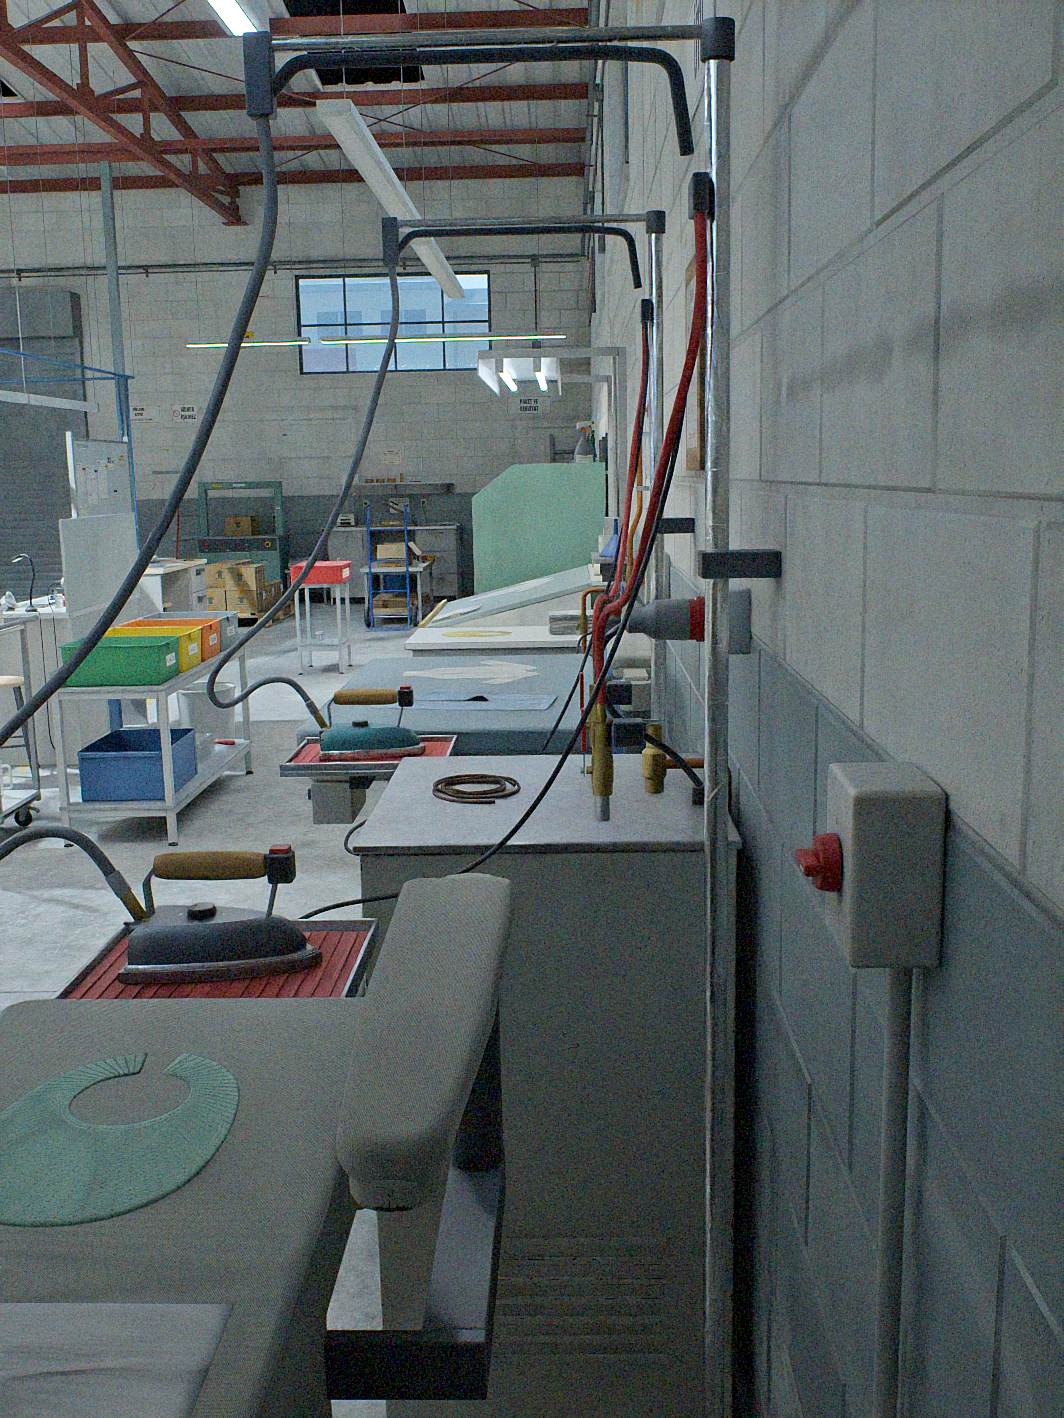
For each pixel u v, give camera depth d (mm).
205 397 14974
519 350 4769
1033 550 680
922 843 843
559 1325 1830
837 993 1209
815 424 1277
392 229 2478
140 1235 963
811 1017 1348
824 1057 1278
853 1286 1155
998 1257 751
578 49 1421
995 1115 752
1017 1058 713
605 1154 1783
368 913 1732
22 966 3937
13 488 15158
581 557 6461
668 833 1730
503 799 1928
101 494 10284
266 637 11893
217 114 12748
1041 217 658
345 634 11991
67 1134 1110
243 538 14603
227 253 14686
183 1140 1096
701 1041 1751
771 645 1586
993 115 728
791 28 1367
